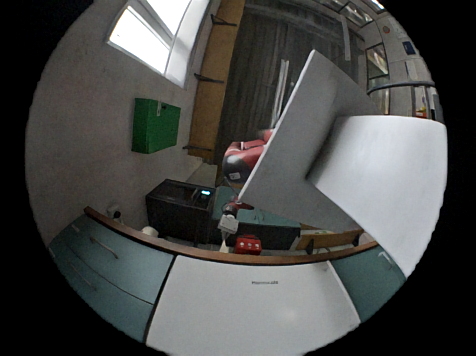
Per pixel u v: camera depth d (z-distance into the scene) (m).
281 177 0.169
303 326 0.137
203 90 1.766
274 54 2.653
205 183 2.236
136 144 0.743
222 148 3.182
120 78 0.510
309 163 0.165
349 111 0.148
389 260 0.254
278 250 1.083
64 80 0.184
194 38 1.255
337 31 2.346
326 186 0.126
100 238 0.296
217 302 0.228
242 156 0.458
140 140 0.738
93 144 0.445
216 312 0.197
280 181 0.171
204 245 1.018
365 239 1.154
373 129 0.088
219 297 0.244
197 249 0.403
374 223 0.059
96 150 0.470
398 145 0.059
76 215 0.325
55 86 0.145
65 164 0.284
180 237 1.014
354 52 2.430
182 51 1.131
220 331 0.141
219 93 1.779
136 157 0.825
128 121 0.678
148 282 0.240
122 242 0.334
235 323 0.170
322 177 0.138
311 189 0.174
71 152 0.316
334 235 1.067
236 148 0.647
